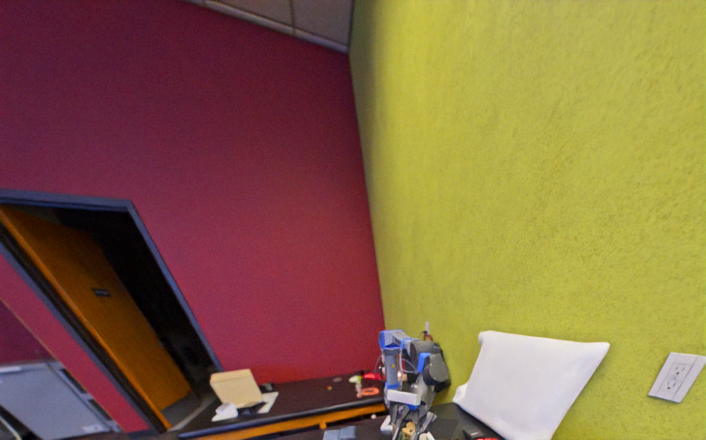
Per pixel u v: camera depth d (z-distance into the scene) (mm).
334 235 2499
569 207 678
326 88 2010
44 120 1597
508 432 881
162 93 1721
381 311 3056
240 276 2359
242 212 2158
